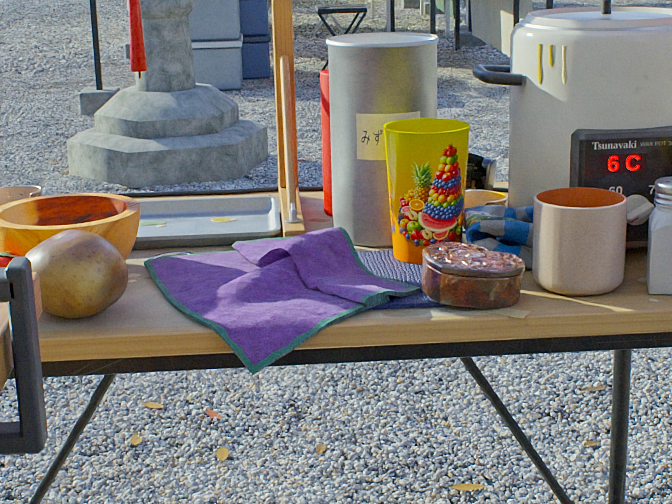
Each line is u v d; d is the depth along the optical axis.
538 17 1.149
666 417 2.504
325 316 0.992
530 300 1.036
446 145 1.095
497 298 1.007
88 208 1.185
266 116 6.236
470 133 5.658
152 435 2.461
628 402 1.523
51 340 0.975
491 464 2.303
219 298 1.019
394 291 1.024
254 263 1.111
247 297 1.023
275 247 1.071
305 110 6.400
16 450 0.703
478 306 1.007
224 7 7.063
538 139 1.151
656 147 1.096
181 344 0.983
